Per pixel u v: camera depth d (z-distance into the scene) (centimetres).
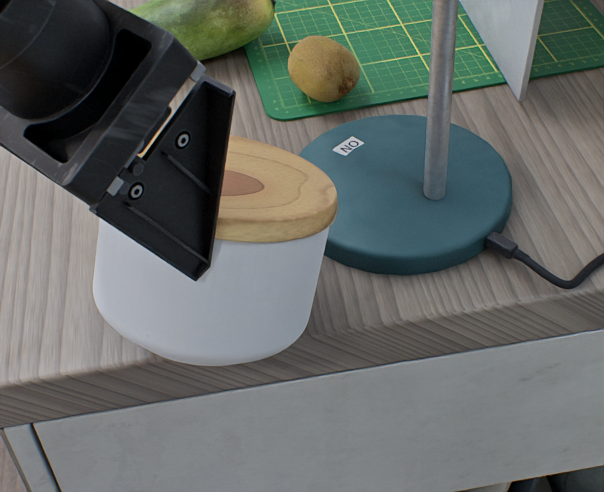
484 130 68.0
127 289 46.1
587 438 67.3
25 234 62.1
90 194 36.0
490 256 58.6
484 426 64.0
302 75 68.9
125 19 37.0
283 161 51.6
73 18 34.8
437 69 53.0
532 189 63.1
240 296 45.3
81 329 55.7
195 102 38.9
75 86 35.9
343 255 58.1
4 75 34.2
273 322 47.1
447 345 57.3
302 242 45.9
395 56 75.3
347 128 66.1
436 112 55.0
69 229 62.2
